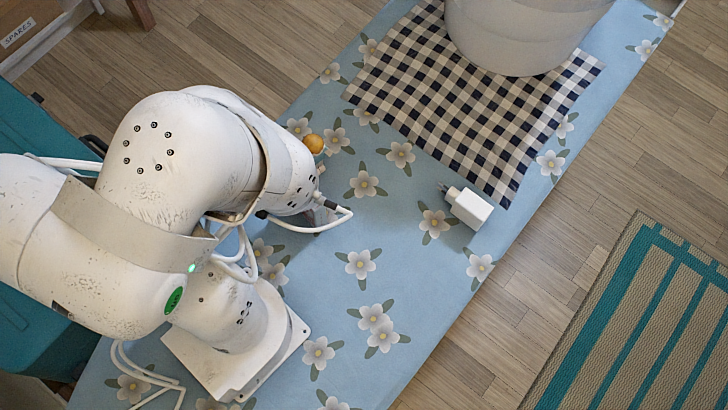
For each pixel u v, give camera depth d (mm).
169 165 374
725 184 1895
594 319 1743
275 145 506
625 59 993
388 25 1010
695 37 2079
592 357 1707
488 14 844
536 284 1780
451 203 888
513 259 1805
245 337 677
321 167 910
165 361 822
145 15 1999
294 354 827
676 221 1851
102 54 2030
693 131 1956
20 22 1861
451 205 903
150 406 803
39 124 1165
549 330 1735
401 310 849
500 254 881
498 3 810
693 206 1868
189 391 810
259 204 514
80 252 376
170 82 1997
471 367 1698
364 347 832
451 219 896
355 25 2080
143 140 376
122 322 380
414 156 930
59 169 507
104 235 373
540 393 1673
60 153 1145
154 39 2052
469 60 988
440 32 1006
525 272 1792
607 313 1749
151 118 380
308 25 2078
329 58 2034
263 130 497
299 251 877
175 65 2019
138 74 2006
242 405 804
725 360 1708
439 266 871
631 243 1821
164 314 404
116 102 1969
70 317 393
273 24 2078
